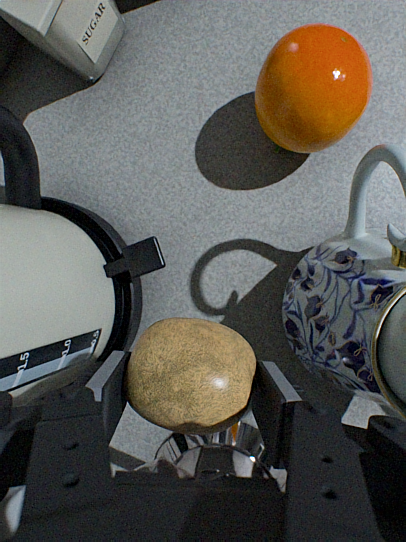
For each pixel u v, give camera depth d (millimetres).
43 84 288
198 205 271
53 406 75
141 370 103
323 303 179
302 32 183
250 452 258
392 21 242
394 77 243
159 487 54
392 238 152
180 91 269
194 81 267
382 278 151
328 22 249
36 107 290
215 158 267
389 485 76
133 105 276
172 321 118
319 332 182
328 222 256
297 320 210
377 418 84
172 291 278
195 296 275
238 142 264
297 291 214
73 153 286
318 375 218
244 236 266
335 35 182
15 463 73
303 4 251
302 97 183
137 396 102
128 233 282
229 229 268
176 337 109
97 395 89
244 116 262
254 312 268
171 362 102
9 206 214
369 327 144
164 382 99
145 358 105
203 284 273
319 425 77
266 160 261
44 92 288
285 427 91
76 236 234
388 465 75
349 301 160
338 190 253
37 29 199
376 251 174
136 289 267
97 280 231
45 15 198
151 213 278
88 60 251
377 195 249
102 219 277
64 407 75
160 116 273
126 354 119
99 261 242
